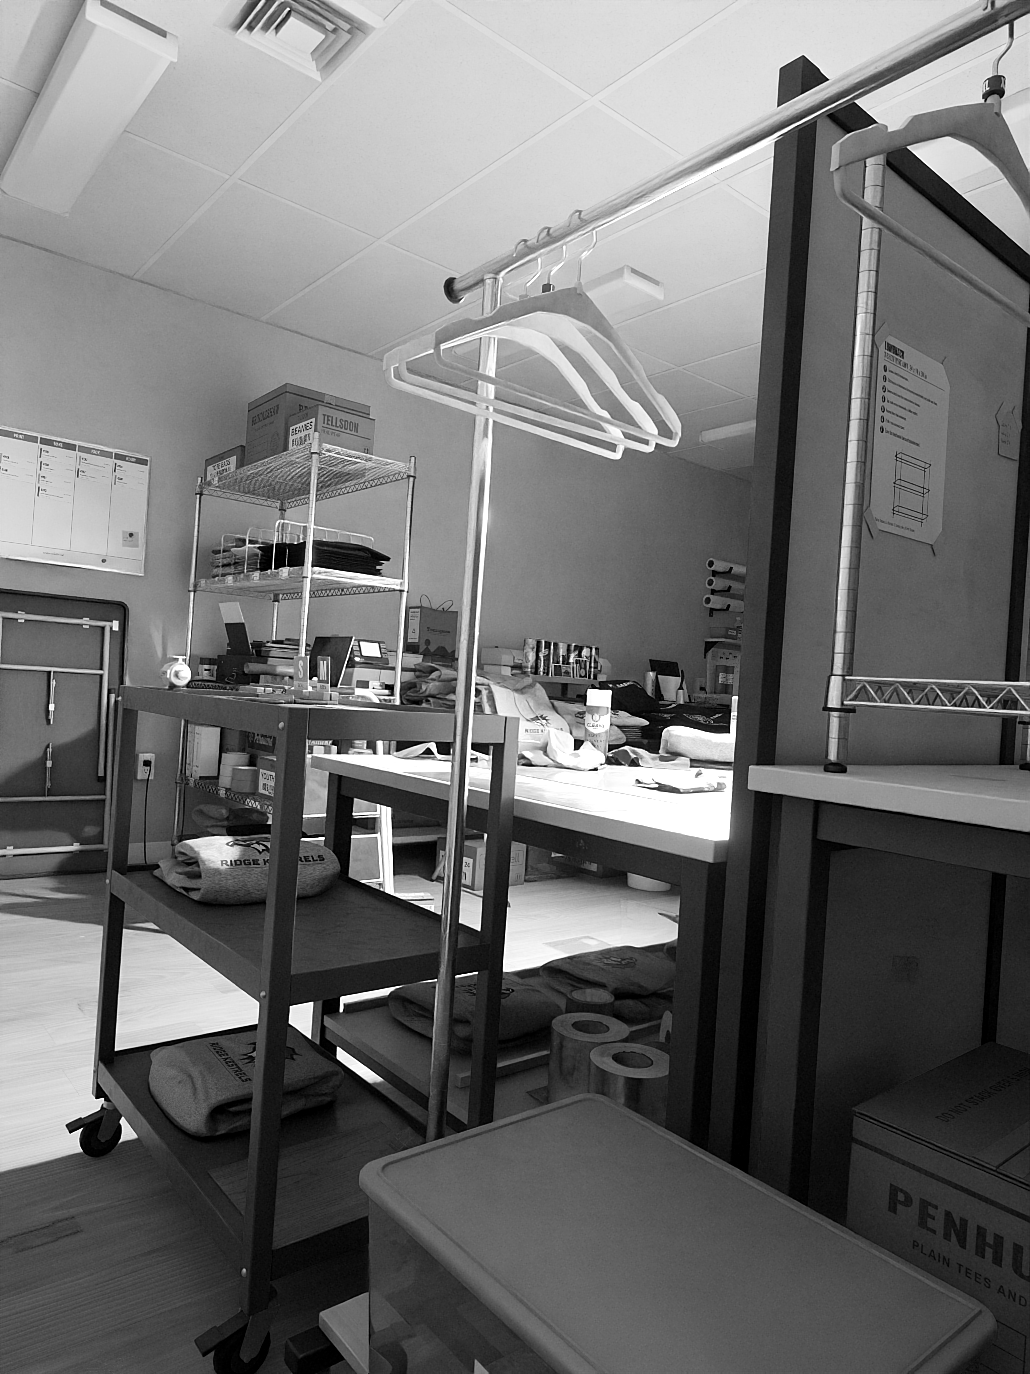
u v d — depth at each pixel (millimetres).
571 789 1625
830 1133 1281
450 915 1182
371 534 4979
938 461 1402
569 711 4005
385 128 2883
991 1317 814
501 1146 1059
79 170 3128
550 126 2813
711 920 1193
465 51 2510
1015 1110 1104
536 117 2777
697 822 1300
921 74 2480
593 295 3850
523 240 1136
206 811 4108
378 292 4103
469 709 1186
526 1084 1682
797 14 2295
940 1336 784
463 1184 973
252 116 2868
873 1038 1347
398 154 3021
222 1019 2415
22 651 3874
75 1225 1492
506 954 3183
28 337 3879
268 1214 1170
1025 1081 1196
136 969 2766
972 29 712
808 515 1187
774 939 1099
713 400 5259
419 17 2393
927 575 1397
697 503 6718
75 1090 1960
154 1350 1231
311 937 1394
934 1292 844
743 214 3247
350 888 1738
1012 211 3113
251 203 3400
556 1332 756
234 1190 1322
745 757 1134
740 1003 1120
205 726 4091
